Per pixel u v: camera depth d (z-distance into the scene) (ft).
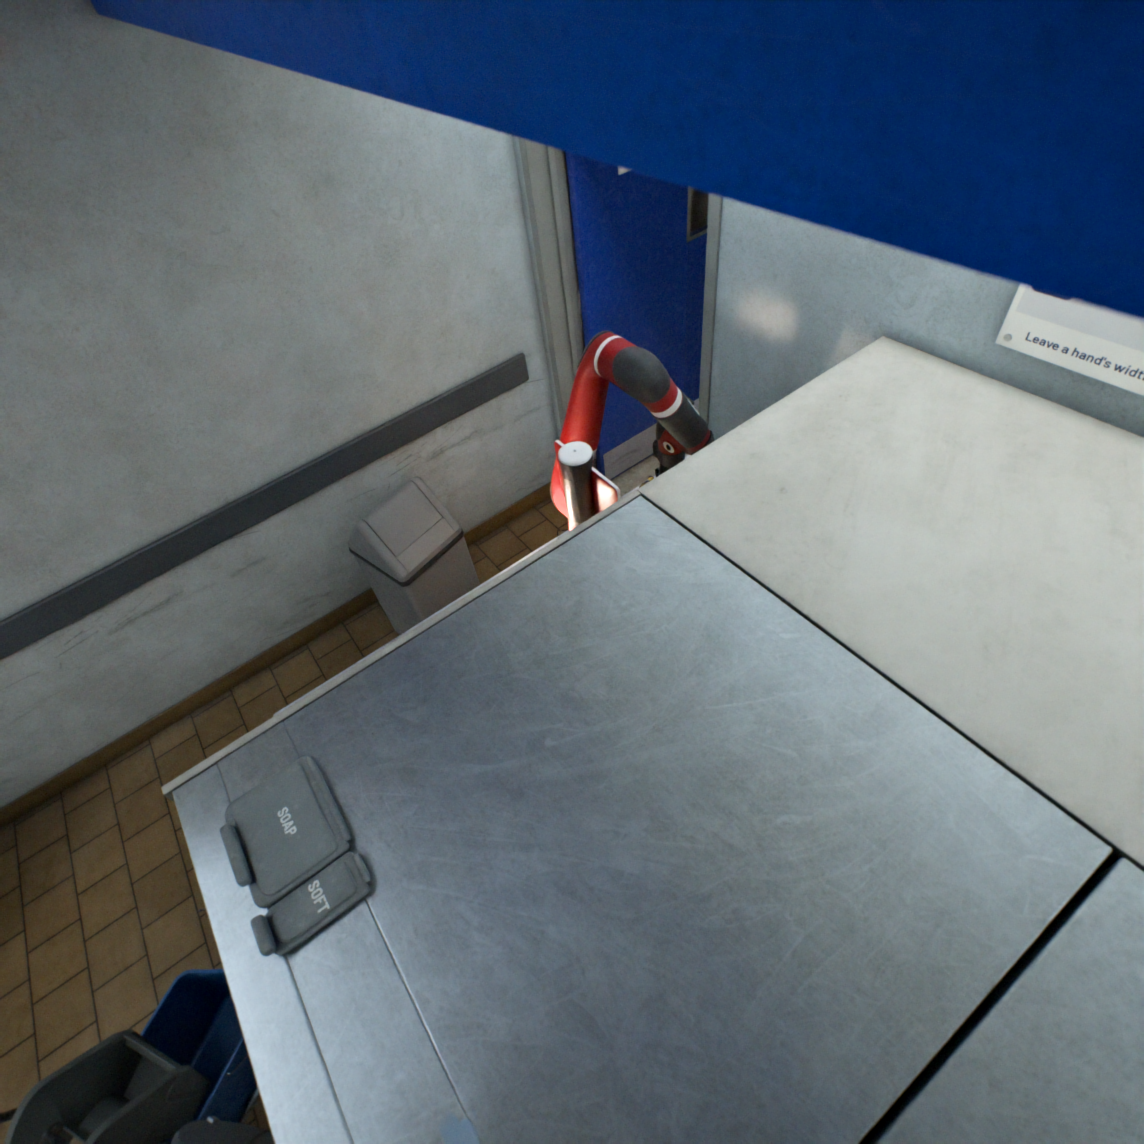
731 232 5.846
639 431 11.682
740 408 6.986
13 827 9.187
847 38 0.826
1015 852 2.658
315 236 7.180
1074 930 2.461
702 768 3.073
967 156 0.786
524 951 2.684
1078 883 2.557
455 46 1.516
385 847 3.050
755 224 5.589
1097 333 3.911
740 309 6.242
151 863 8.536
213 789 3.382
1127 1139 2.088
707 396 7.296
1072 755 2.885
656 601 3.749
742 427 4.665
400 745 3.387
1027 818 2.733
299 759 3.373
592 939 2.676
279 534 9.123
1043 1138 2.117
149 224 6.265
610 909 2.739
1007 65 0.710
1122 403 4.048
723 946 2.593
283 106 6.341
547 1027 2.504
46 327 6.261
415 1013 2.598
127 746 9.667
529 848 2.950
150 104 5.775
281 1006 2.684
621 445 11.609
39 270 5.988
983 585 3.518
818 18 0.841
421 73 1.699
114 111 5.666
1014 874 2.608
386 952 2.758
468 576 9.350
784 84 0.923
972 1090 2.215
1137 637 3.198
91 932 8.069
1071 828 2.685
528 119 1.436
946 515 3.869
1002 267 0.818
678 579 3.830
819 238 5.160
